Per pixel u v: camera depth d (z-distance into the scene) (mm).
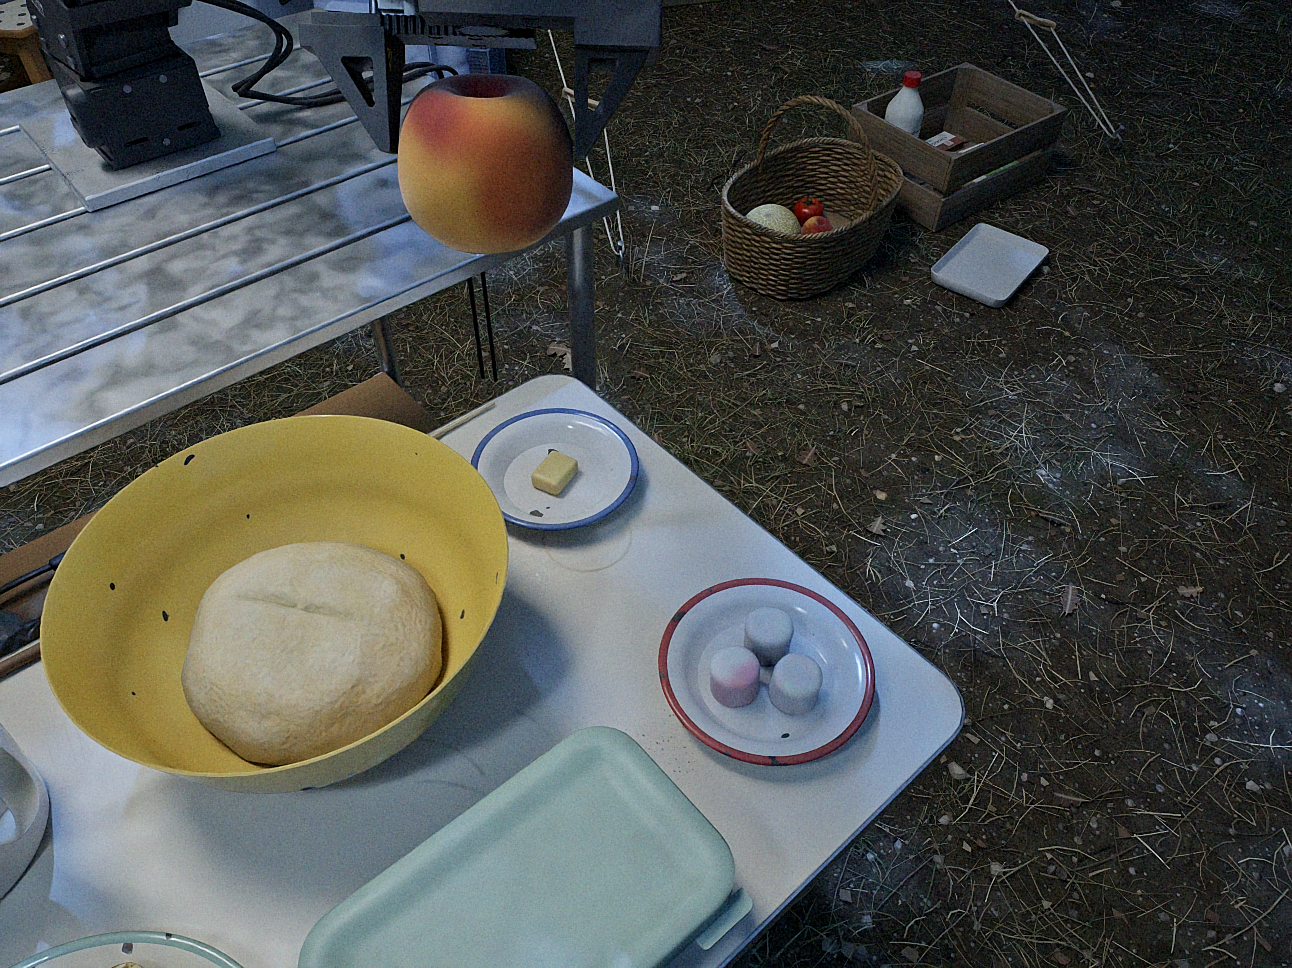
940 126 2468
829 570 1524
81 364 637
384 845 525
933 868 1208
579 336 892
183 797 541
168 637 574
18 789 436
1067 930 1160
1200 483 1672
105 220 753
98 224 749
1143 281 2080
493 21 361
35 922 494
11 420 600
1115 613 1478
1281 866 1217
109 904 501
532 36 391
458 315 1950
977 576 1522
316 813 536
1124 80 2750
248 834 528
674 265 2084
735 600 622
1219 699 1380
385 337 1321
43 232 740
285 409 1751
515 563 659
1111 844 1232
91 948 469
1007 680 1394
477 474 570
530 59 2758
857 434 1738
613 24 351
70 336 656
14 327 662
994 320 1975
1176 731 1343
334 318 676
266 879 511
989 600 1491
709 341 1911
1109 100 2663
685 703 568
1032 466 1688
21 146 828
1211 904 1181
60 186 786
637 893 455
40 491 1603
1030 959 1131
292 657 524
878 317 1975
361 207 774
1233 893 1193
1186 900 1186
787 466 1681
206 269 712
